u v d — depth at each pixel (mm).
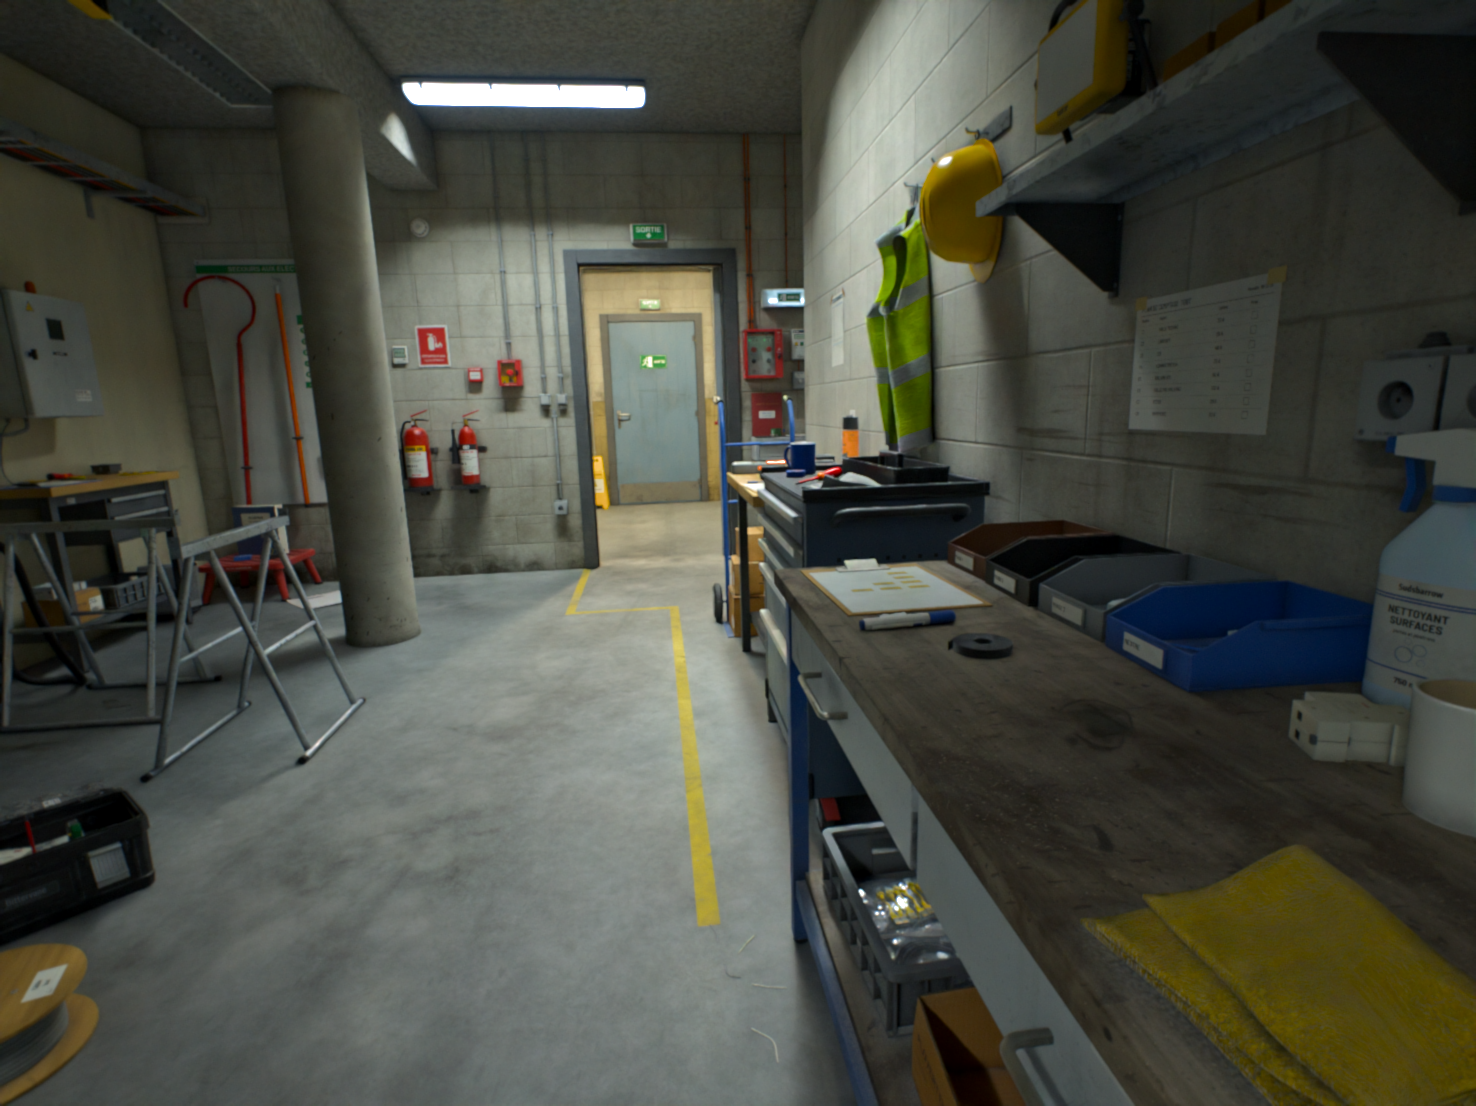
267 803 2237
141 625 2883
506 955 1584
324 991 1499
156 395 4594
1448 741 538
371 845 2003
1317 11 663
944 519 1815
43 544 3693
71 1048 1370
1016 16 1618
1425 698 551
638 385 8622
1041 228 1291
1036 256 1586
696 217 5023
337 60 3271
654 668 3297
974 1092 1046
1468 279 756
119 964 1590
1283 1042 350
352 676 3307
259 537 4881
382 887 1824
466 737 2652
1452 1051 345
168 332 4740
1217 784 618
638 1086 1269
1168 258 1187
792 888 1570
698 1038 1362
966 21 1861
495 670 3330
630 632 3835
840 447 3337
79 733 2783
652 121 4690
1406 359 767
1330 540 926
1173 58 978
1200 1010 378
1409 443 727
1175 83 842
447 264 4904
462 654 3564
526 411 5139
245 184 4683
